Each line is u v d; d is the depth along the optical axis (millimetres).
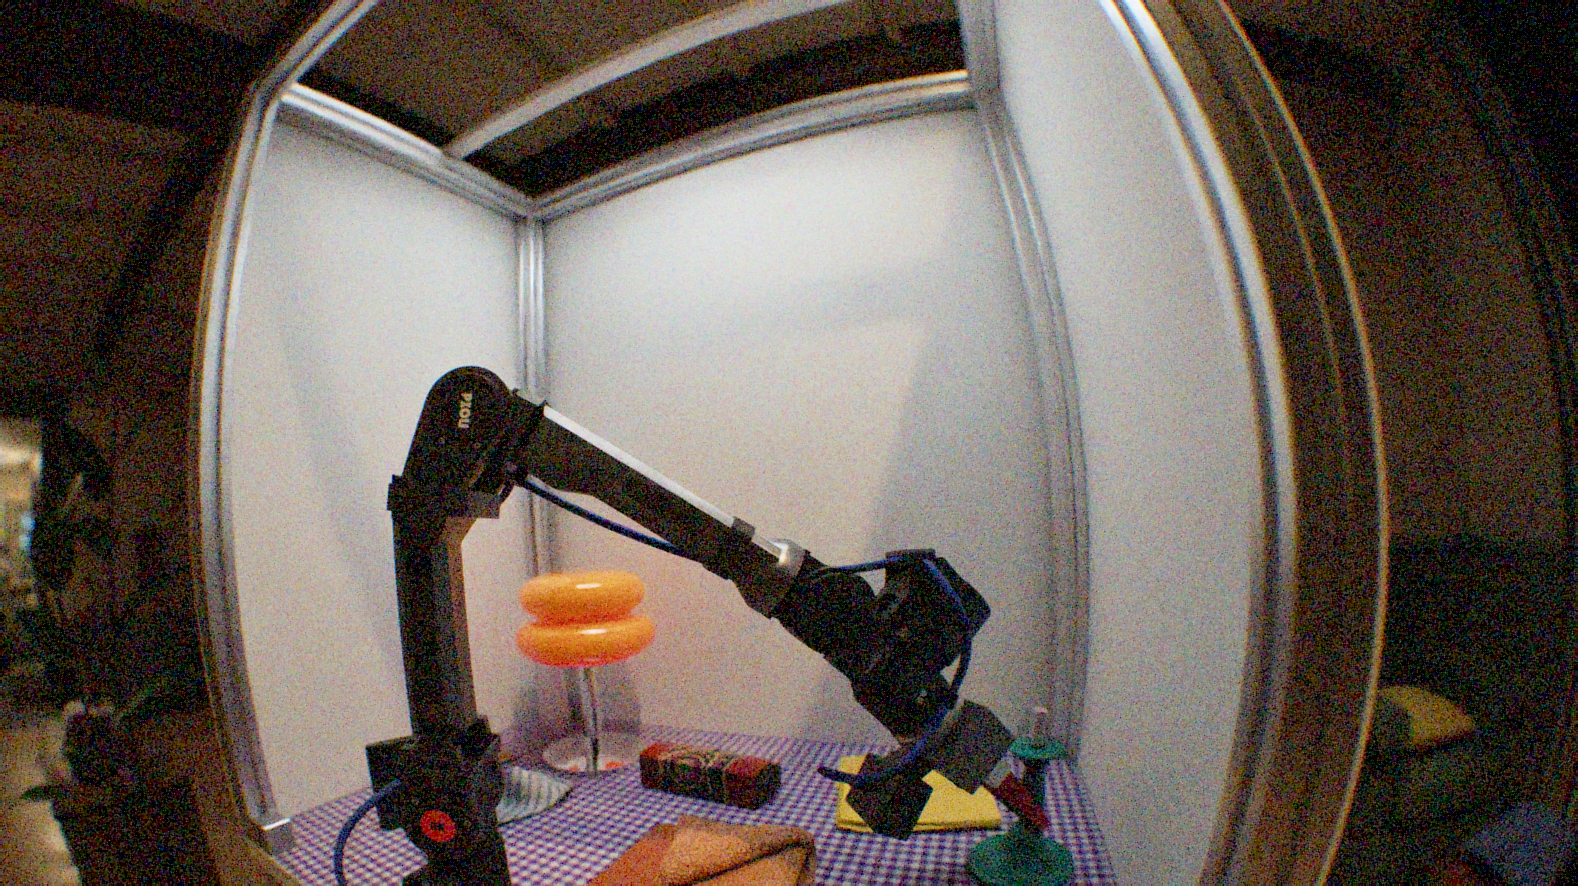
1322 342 98
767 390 806
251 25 997
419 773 361
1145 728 346
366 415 713
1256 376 127
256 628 569
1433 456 742
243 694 515
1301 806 109
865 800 408
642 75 1689
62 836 1388
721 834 497
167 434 3608
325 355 651
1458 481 658
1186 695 270
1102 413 468
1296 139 82
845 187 717
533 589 737
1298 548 109
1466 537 636
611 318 923
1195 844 217
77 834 903
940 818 514
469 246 867
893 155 676
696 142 787
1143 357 324
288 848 501
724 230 814
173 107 991
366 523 715
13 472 4783
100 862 943
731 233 809
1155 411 317
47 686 3282
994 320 644
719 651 872
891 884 435
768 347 799
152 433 3486
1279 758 111
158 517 3563
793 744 799
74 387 2828
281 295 585
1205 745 230
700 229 833
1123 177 268
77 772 1066
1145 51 121
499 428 356
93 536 954
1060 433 586
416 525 372
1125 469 410
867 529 753
